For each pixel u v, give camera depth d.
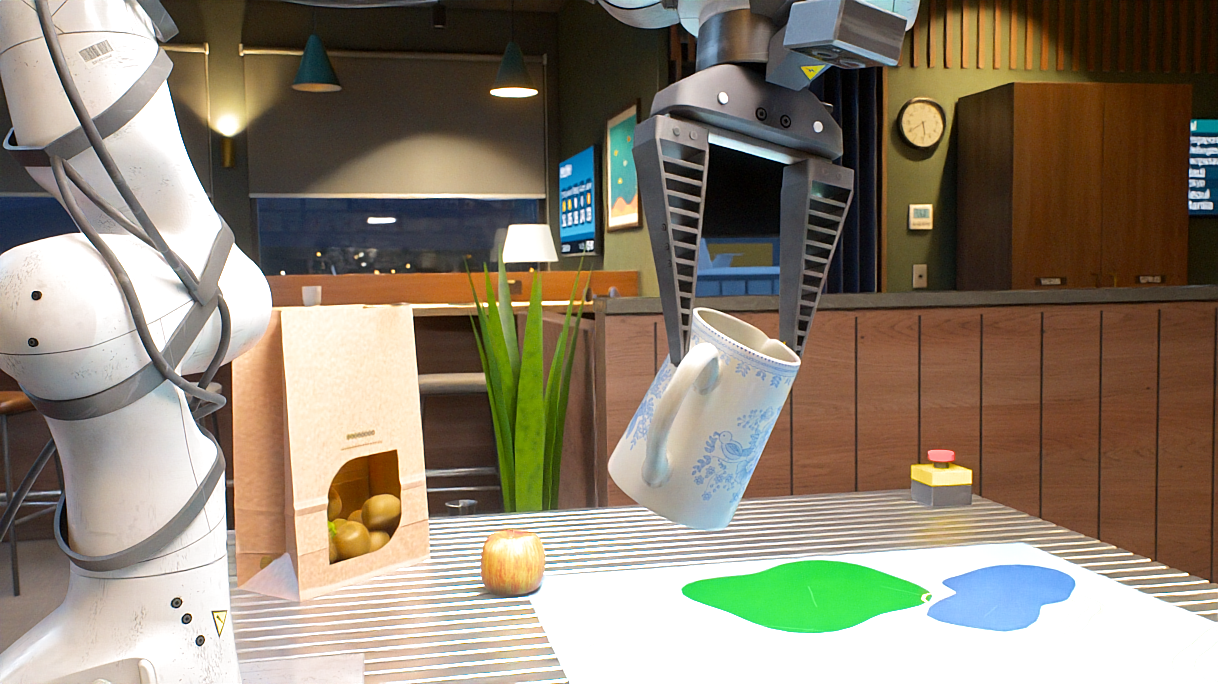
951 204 5.721
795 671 1.029
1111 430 2.577
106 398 0.768
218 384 4.846
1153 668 1.029
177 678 0.816
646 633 1.140
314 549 1.289
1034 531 1.555
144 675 0.798
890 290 5.674
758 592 1.278
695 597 1.261
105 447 0.792
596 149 6.544
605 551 1.474
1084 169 5.313
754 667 1.040
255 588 1.316
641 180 0.585
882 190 5.618
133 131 0.811
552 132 7.847
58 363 0.736
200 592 0.837
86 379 0.754
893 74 5.606
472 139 7.706
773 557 1.438
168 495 0.815
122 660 0.800
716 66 0.589
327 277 5.395
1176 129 5.411
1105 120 5.322
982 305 2.485
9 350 0.733
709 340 0.566
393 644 1.121
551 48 7.810
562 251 7.602
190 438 0.823
